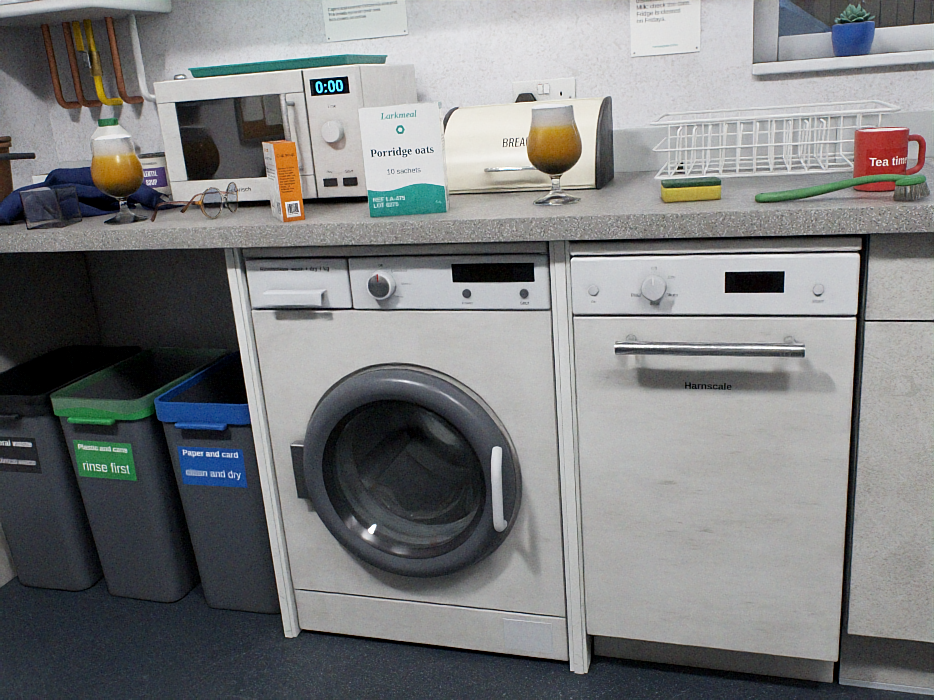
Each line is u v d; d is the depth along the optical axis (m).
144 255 2.449
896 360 1.390
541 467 1.637
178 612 2.055
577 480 1.615
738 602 1.569
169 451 1.946
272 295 1.658
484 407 1.643
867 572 1.507
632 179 1.840
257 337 1.731
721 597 1.576
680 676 1.708
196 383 2.059
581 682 1.713
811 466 1.458
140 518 2.026
